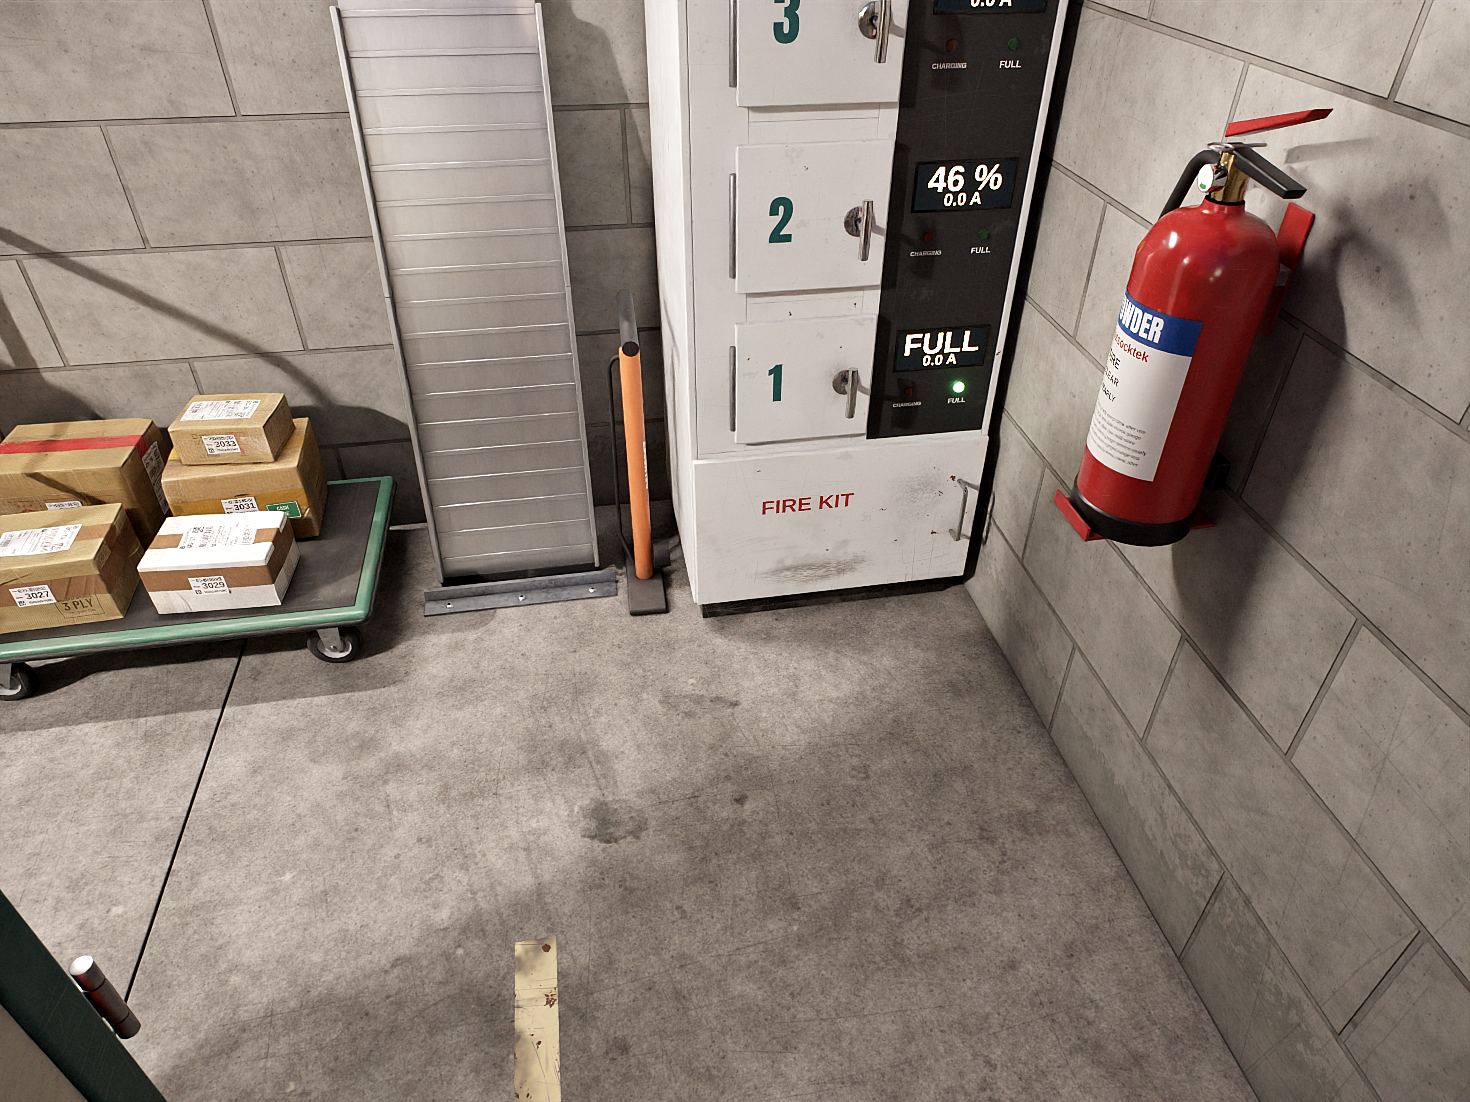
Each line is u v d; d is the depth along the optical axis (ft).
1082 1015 4.436
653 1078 4.193
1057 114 4.956
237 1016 4.389
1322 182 3.277
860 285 5.170
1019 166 4.991
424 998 4.465
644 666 6.222
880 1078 4.204
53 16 5.145
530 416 6.391
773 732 5.786
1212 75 3.766
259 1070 4.202
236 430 5.941
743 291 5.068
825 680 6.139
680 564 7.074
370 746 5.664
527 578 6.769
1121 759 4.987
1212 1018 4.421
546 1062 4.240
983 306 5.441
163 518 6.349
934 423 5.860
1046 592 5.636
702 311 5.149
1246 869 4.064
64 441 6.091
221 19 5.289
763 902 4.879
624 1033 4.347
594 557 6.836
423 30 5.350
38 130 5.442
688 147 4.632
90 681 6.060
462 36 5.396
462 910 4.825
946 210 5.054
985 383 5.754
